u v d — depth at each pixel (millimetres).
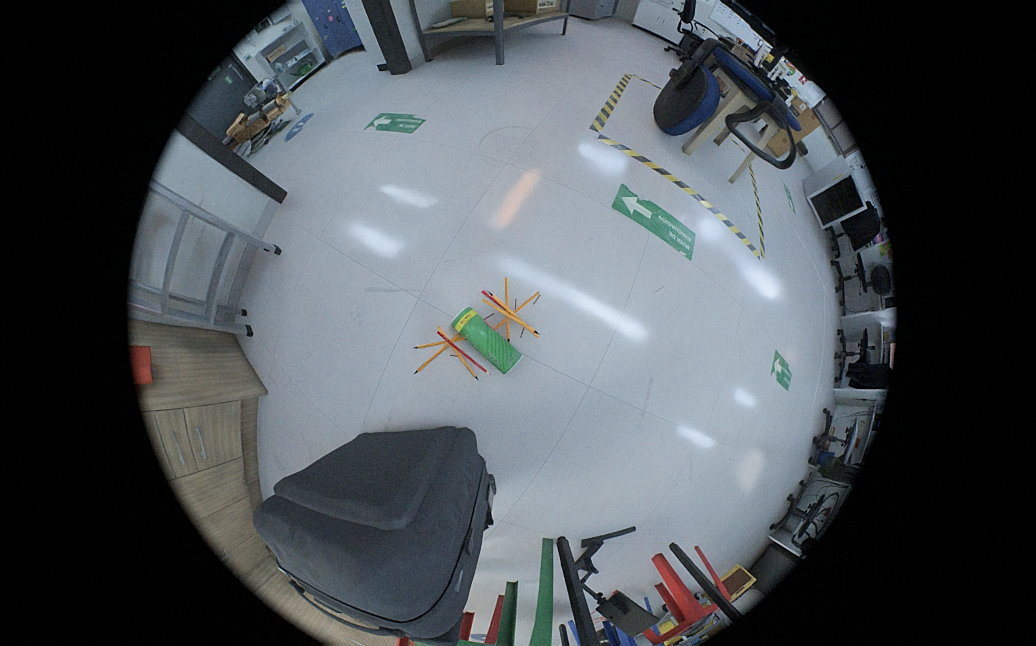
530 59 750
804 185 715
